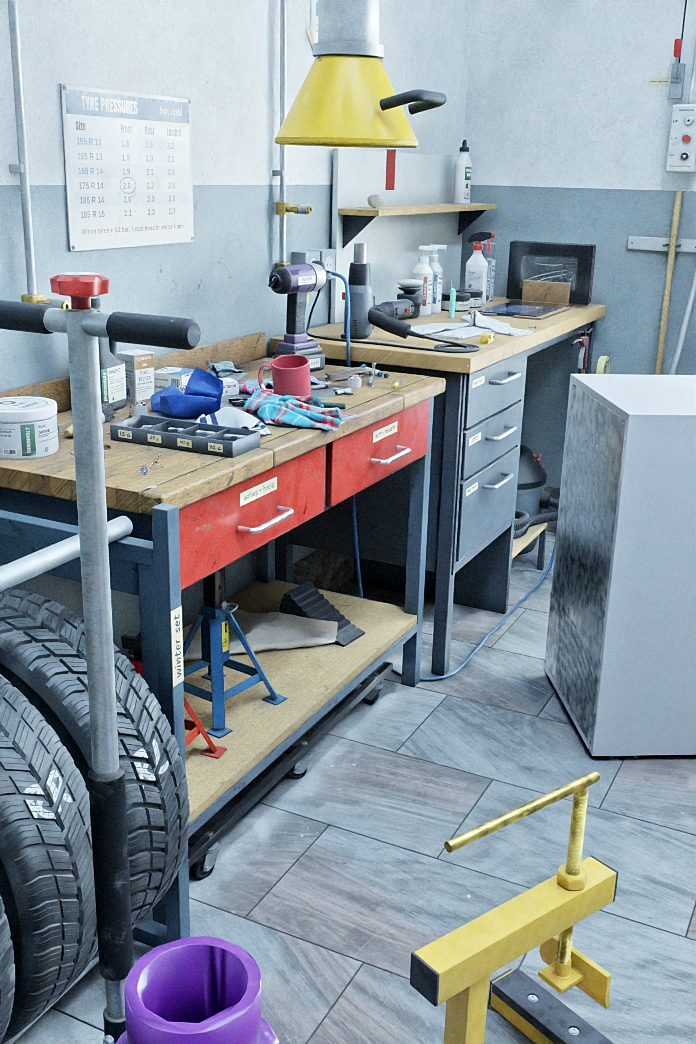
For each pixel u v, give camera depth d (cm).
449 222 391.3
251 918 201.7
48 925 142.8
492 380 289.7
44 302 206.3
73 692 156.7
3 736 144.5
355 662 258.2
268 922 200.8
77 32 211.4
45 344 217.6
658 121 366.4
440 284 350.6
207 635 230.1
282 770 235.4
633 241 379.2
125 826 129.9
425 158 363.1
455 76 382.1
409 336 302.1
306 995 183.2
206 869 211.1
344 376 262.7
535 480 388.5
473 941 145.1
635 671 251.4
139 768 158.9
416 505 277.4
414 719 276.3
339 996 183.5
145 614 178.1
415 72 352.1
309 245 307.8
